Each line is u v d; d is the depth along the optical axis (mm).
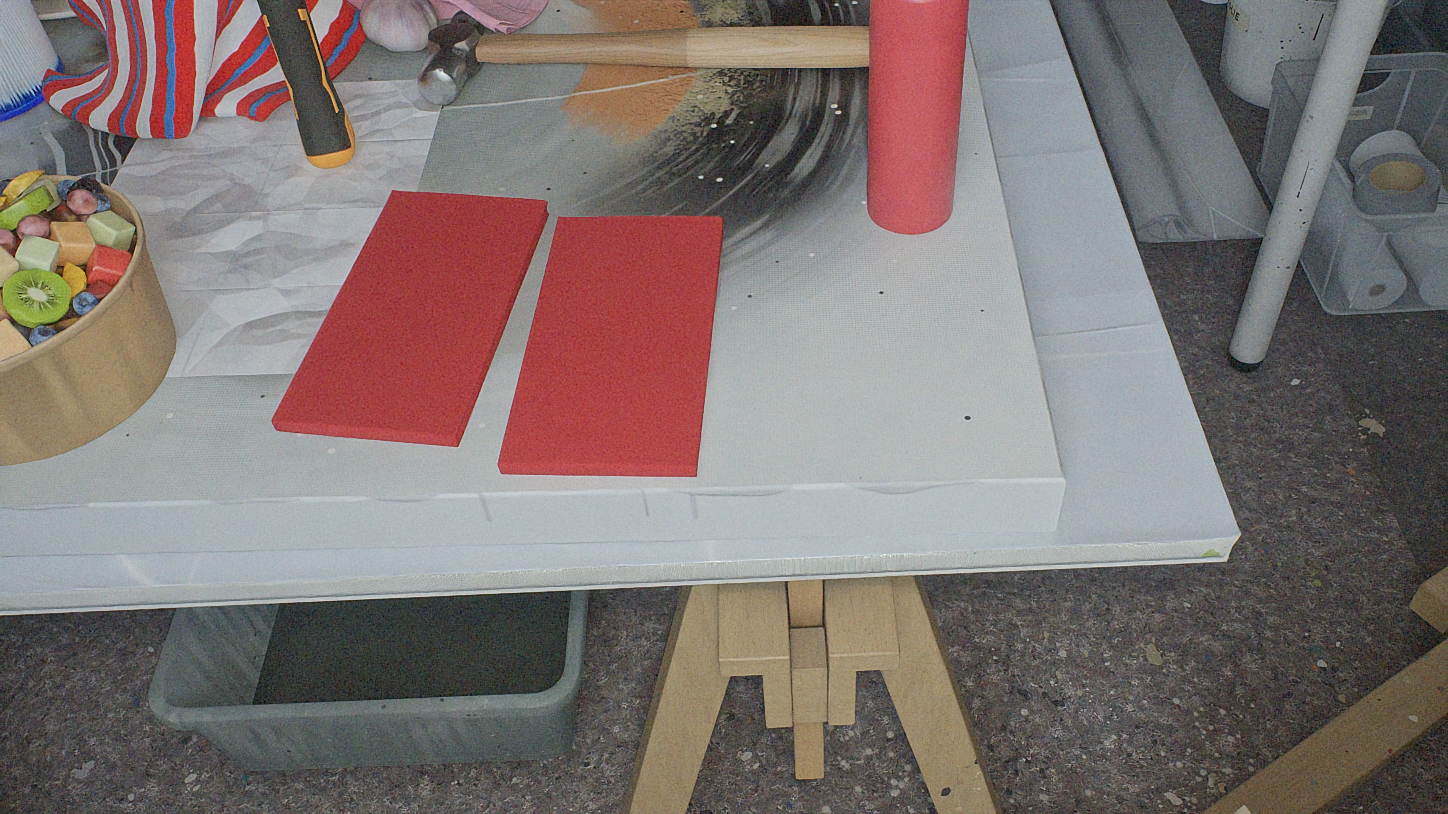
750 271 765
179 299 774
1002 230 778
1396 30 2294
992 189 806
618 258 763
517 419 678
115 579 688
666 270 753
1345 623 1536
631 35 904
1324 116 1511
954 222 785
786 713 855
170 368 733
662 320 724
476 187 836
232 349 741
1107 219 847
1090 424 725
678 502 660
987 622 1564
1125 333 773
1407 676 1361
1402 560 1593
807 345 719
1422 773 1402
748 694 1515
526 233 785
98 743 1518
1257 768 1417
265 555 694
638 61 905
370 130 886
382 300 747
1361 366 1822
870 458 660
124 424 706
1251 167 2145
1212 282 1957
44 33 937
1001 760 1440
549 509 665
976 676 1514
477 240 782
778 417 683
